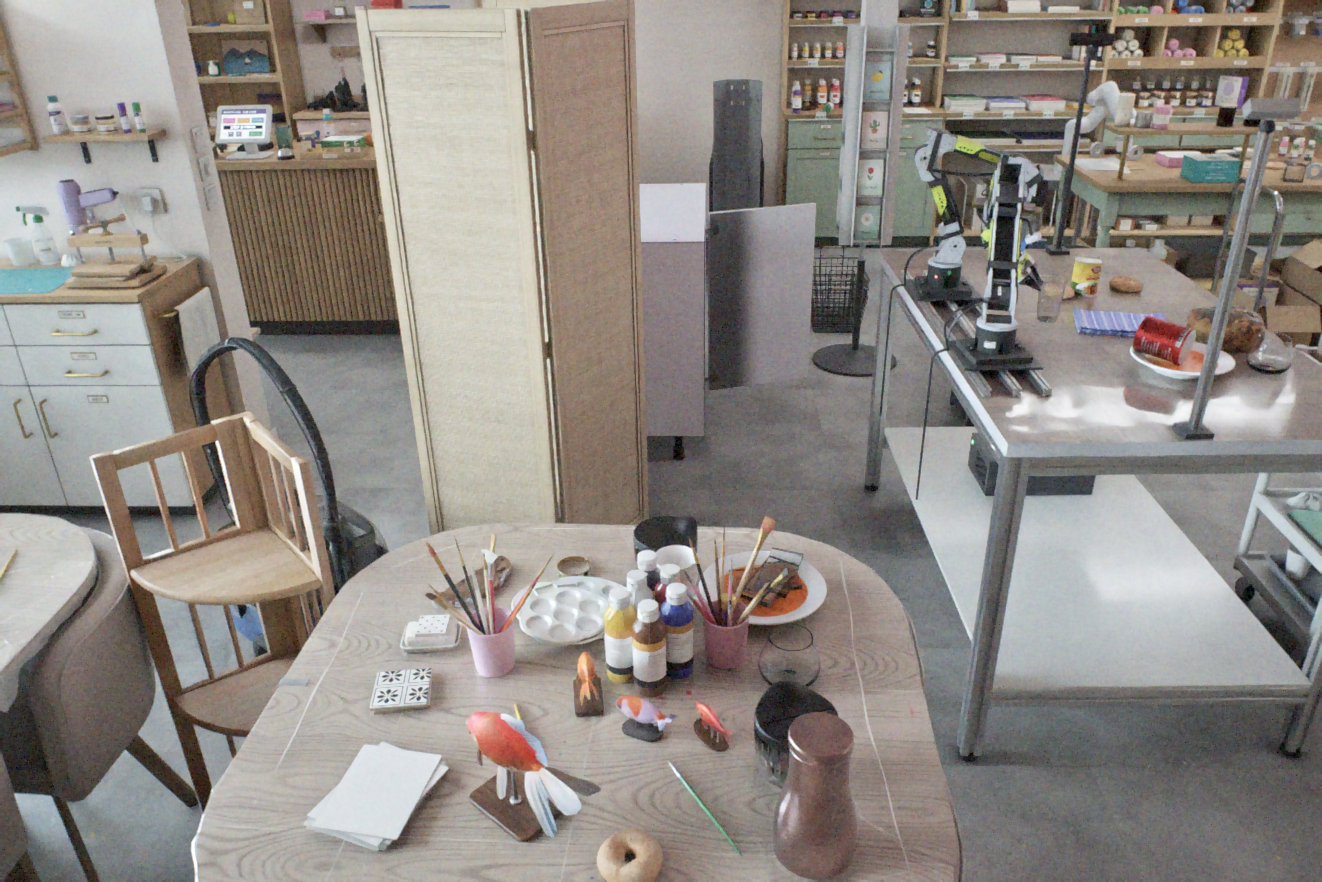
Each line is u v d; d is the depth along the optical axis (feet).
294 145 17.082
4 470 11.499
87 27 10.604
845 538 11.200
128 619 6.432
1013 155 8.889
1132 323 8.734
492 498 9.737
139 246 10.633
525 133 7.944
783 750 4.469
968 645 9.469
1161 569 9.173
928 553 10.896
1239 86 19.956
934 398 14.551
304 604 6.911
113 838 7.566
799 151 20.700
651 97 21.649
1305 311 14.251
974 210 21.398
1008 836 7.445
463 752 4.910
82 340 10.716
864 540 11.155
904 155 20.651
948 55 20.718
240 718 6.725
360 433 13.840
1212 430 6.900
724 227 12.995
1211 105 20.657
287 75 20.911
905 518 11.561
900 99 13.885
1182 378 7.704
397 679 5.339
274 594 6.192
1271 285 15.220
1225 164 14.991
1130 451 6.794
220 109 16.004
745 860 4.302
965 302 9.402
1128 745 8.257
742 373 14.013
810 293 13.773
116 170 11.290
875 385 11.518
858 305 15.425
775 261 13.412
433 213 8.566
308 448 13.453
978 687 7.774
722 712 5.134
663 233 11.992
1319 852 7.248
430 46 7.912
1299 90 21.022
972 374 7.697
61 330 10.673
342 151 15.921
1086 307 9.222
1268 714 8.548
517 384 9.054
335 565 8.715
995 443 7.135
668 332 12.116
